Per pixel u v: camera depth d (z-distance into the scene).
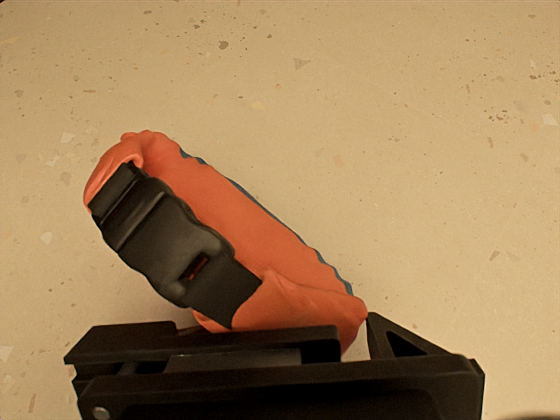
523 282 0.251
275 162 0.291
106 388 0.092
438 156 0.296
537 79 0.335
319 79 0.330
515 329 0.237
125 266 0.253
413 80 0.331
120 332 0.117
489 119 0.313
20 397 0.217
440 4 0.379
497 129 0.308
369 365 0.090
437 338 0.235
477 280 0.251
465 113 0.315
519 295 0.247
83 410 0.092
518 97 0.324
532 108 0.319
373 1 0.379
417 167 0.291
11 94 0.320
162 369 0.112
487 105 0.320
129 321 0.237
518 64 0.343
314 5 0.375
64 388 0.219
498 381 0.224
